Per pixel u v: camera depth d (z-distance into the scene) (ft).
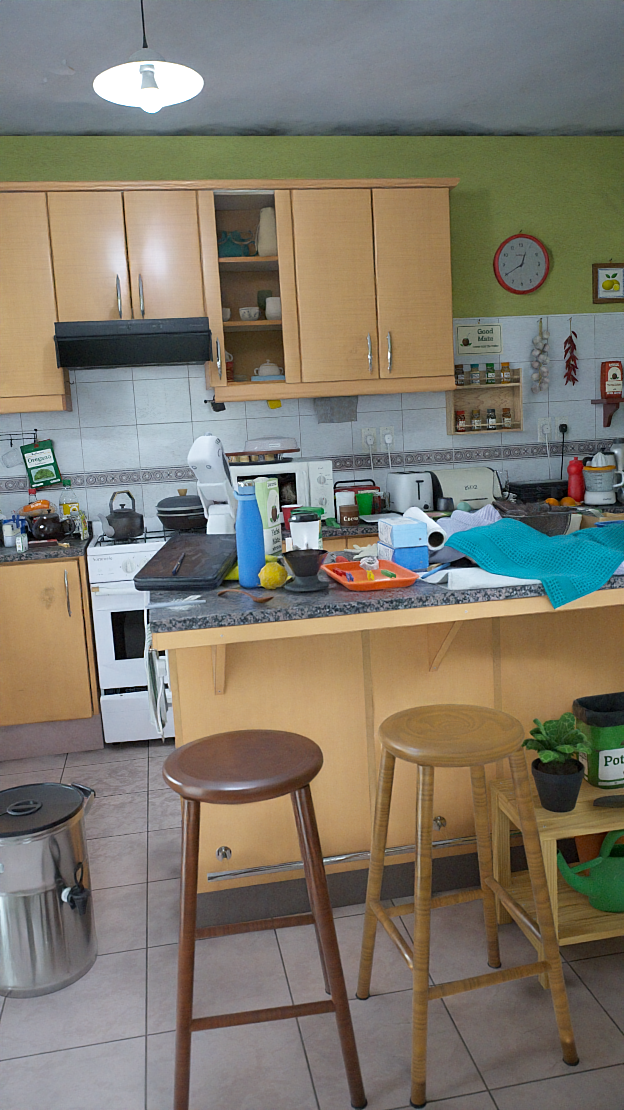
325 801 7.610
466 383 13.851
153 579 7.263
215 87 10.875
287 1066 5.885
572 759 6.816
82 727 11.866
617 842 7.073
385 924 6.036
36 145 12.286
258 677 7.348
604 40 10.122
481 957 6.938
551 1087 5.575
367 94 11.402
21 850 6.578
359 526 11.922
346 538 11.936
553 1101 5.462
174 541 8.002
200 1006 6.542
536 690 7.835
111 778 10.921
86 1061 6.038
